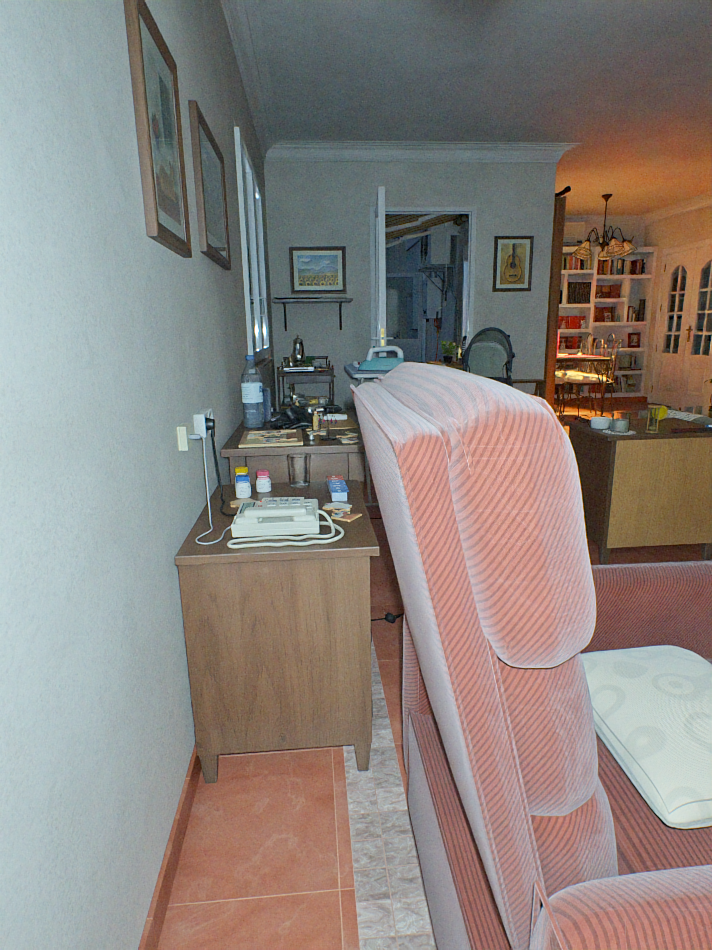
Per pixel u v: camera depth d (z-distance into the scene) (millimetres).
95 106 914
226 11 2557
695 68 3465
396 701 1710
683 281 9144
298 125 4308
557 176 5896
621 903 495
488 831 558
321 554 1257
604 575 1146
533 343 5370
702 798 690
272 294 5065
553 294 5398
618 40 3110
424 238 7911
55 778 693
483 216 5056
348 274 5079
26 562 645
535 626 469
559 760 543
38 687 661
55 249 749
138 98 1120
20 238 658
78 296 819
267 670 1338
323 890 1135
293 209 4911
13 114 652
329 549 1257
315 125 4315
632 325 8539
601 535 2628
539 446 436
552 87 3707
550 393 5593
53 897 676
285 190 4869
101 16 957
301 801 1351
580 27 2968
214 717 1356
